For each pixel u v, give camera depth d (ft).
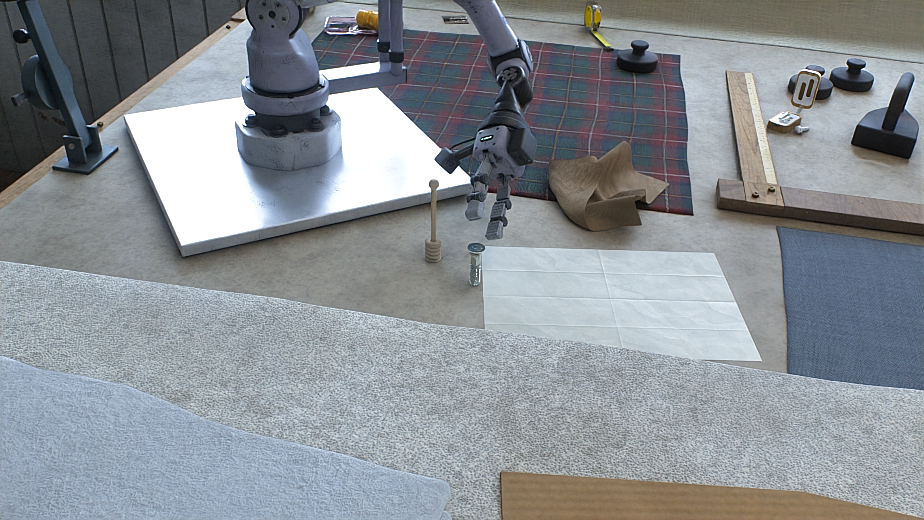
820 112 4.864
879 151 4.468
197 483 1.557
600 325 3.172
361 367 2.047
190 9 8.253
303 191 3.770
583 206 3.740
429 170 3.975
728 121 4.714
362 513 1.504
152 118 4.312
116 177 3.938
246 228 3.504
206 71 5.003
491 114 3.556
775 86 5.158
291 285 3.303
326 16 5.879
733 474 1.818
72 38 8.687
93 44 8.677
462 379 2.019
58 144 9.454
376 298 3.256
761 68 5.394
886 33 5.883
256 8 3.615
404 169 3.973
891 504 1.763
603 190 3.980
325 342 2.117
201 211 3.599
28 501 1.488
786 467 1.845
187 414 1.704
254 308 2.208
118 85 8.906
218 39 5.493
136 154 4.129
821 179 4.195
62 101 3.863
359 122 4.368
